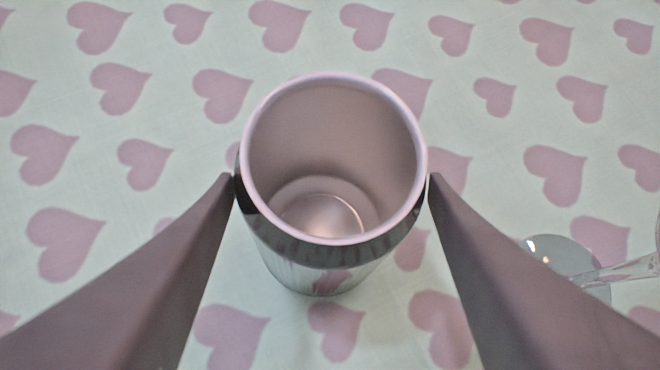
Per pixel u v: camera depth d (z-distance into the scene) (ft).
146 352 0.278
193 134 0.885
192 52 0.943
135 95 0.905
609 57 0.997
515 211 0.872
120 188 0.843
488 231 0.384
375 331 0.788
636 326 0.274
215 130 0.891
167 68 0.928
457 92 0.949
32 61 0.915
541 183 0.894
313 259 0.478
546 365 0.250
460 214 0.414
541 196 0.885
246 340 0.772
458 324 0.800
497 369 0.307
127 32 0.949
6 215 0.816
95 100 0.896
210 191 0.463
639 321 0.820
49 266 0.792
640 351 0.254
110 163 0.857
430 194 0.511
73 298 0.298
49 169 0.847
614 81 0.978
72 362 0.246
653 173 0.914
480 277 0.342
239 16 0.978
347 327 0.787
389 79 0.949
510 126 0.930
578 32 1.014
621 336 0.265
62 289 0.782
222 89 0.920
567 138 0.928
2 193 0.828
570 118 0.944
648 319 0.822
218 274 0.804
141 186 0.847
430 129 0.918
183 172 0.860
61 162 0.853
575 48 1.000
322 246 0.463
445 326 0.797
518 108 0.944
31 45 0.927
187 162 0.867
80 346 0.257
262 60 0.947
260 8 0.987
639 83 0.980
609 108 0.956
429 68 0.963
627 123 0.947
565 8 1.033
